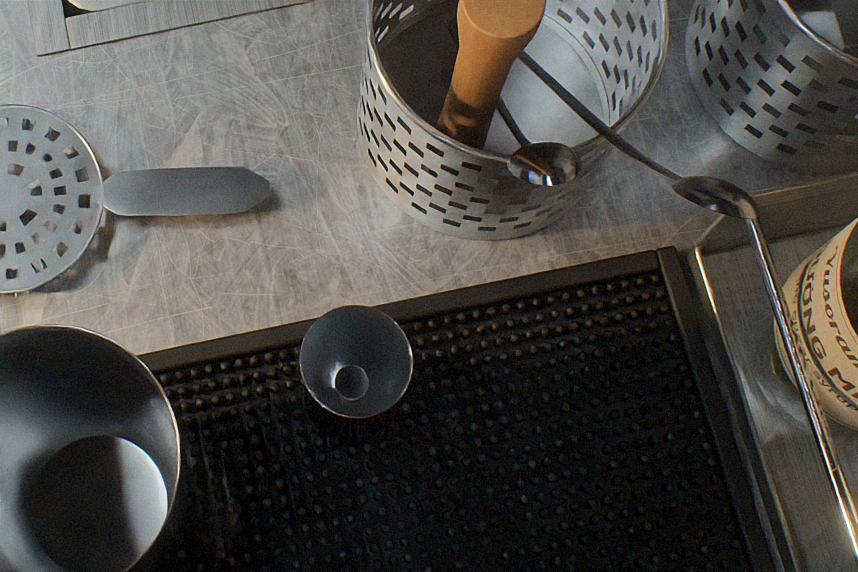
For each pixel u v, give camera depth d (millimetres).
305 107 770
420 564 700
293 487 712
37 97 777
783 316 636
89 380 650
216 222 754
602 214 748
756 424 711
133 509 702
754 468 702
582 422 709
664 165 755
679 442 711
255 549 704
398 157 692
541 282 729
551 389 721
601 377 721
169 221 755
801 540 695
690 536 699
